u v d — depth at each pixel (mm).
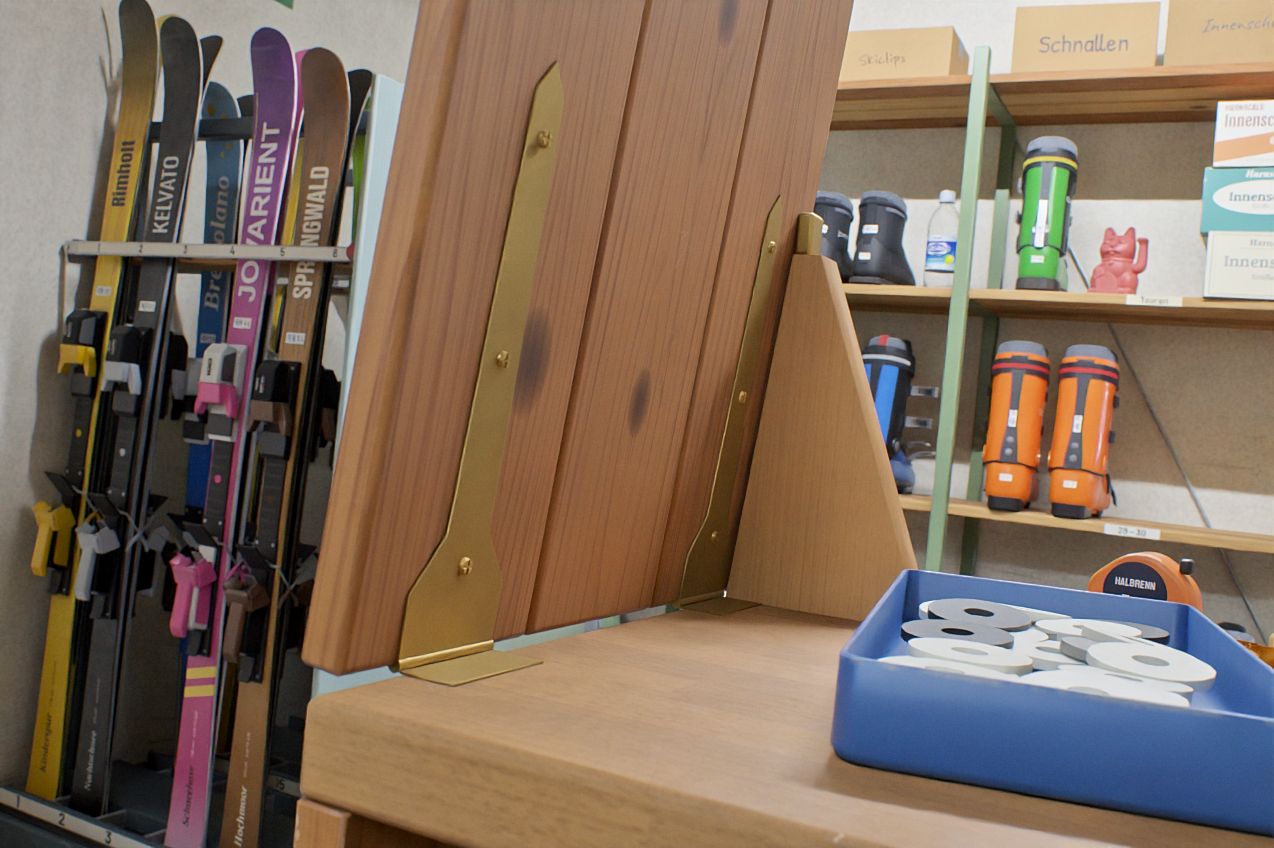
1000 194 2683
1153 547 2527
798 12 734
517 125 500
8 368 2426
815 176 811
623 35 560
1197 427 2498
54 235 2493
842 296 798
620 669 547
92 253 2457
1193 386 2505
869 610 755
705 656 597
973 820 374
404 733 422
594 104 549
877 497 756
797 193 789
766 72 709
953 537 2729
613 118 566
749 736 450
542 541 589
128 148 2518
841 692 426
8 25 2358
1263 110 2158
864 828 356
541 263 536
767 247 758
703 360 709
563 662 550
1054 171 2371
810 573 774
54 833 2333
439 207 465
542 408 560
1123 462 2564
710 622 700
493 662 530
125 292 2503
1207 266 2184
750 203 725
